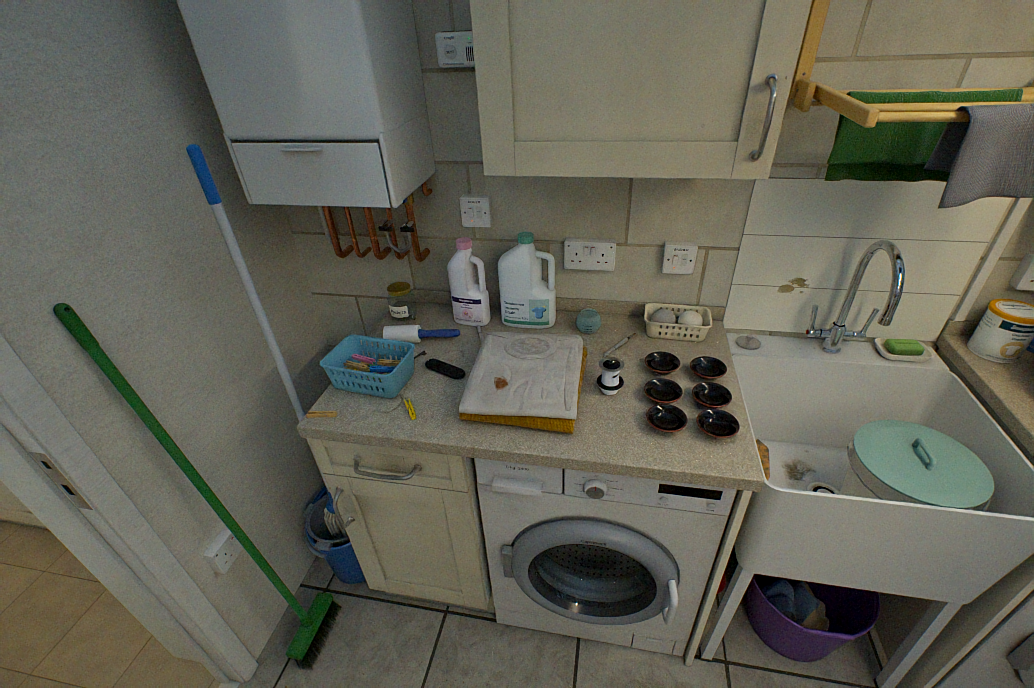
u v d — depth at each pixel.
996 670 1.229
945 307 1.332
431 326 1.517
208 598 1.371
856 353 1.380
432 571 1.488
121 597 1.390
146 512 1.163
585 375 1.287
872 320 1.328
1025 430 1.074
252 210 1.424
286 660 1.589
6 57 0.838
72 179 0.953
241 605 1.503
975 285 1.276
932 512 0.970
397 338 1.418
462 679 1.522
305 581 1.806
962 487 1.058
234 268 1.374
